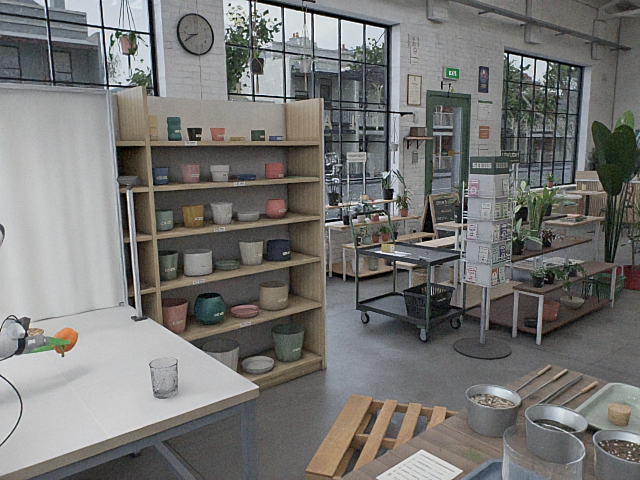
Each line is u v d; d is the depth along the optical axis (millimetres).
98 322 2332
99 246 2497
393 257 4327
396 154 7549
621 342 4182
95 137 2424
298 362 3630
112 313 2462
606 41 10815
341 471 2521
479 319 4801
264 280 3767
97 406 1552
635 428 1207
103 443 1367
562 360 3844
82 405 1559
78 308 2471
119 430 1414
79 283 2464
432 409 2952
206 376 1749
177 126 2923
